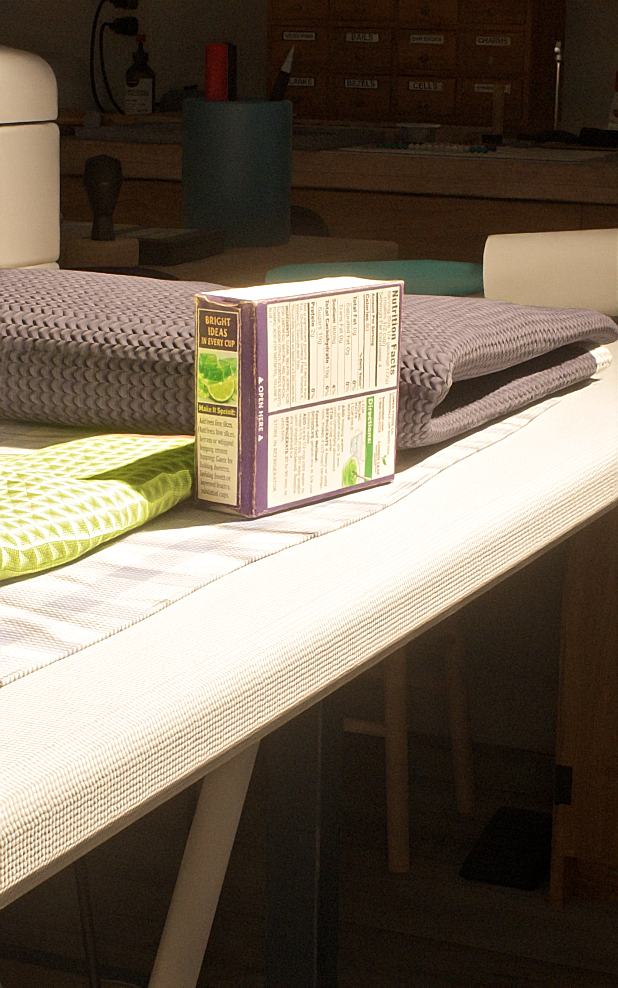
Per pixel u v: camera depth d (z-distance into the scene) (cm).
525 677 338.6
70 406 88.3
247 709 60.7
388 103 313.8
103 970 186.7
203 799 110.0
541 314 99.3
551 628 336.7
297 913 175.1
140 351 86.9
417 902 281.4
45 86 130.7
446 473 85.0
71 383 87.9
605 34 317.4
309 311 76.8
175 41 345.1
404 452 88.0
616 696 269.9
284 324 75.7
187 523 75.3
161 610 65.0
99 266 142.1
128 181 284.7
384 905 280.2
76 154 285.3
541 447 90.5
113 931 270.7
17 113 128.4
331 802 174.7
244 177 161.6
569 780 274.2
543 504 83.3
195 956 107.5
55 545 68.3
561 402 101.0
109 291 90.9
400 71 312.5
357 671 68.3
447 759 335.3
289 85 319.4
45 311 89.6
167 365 86.3
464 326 89.0
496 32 305.6
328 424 78.4
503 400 94.8
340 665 66.5
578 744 273.0
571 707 272.6
